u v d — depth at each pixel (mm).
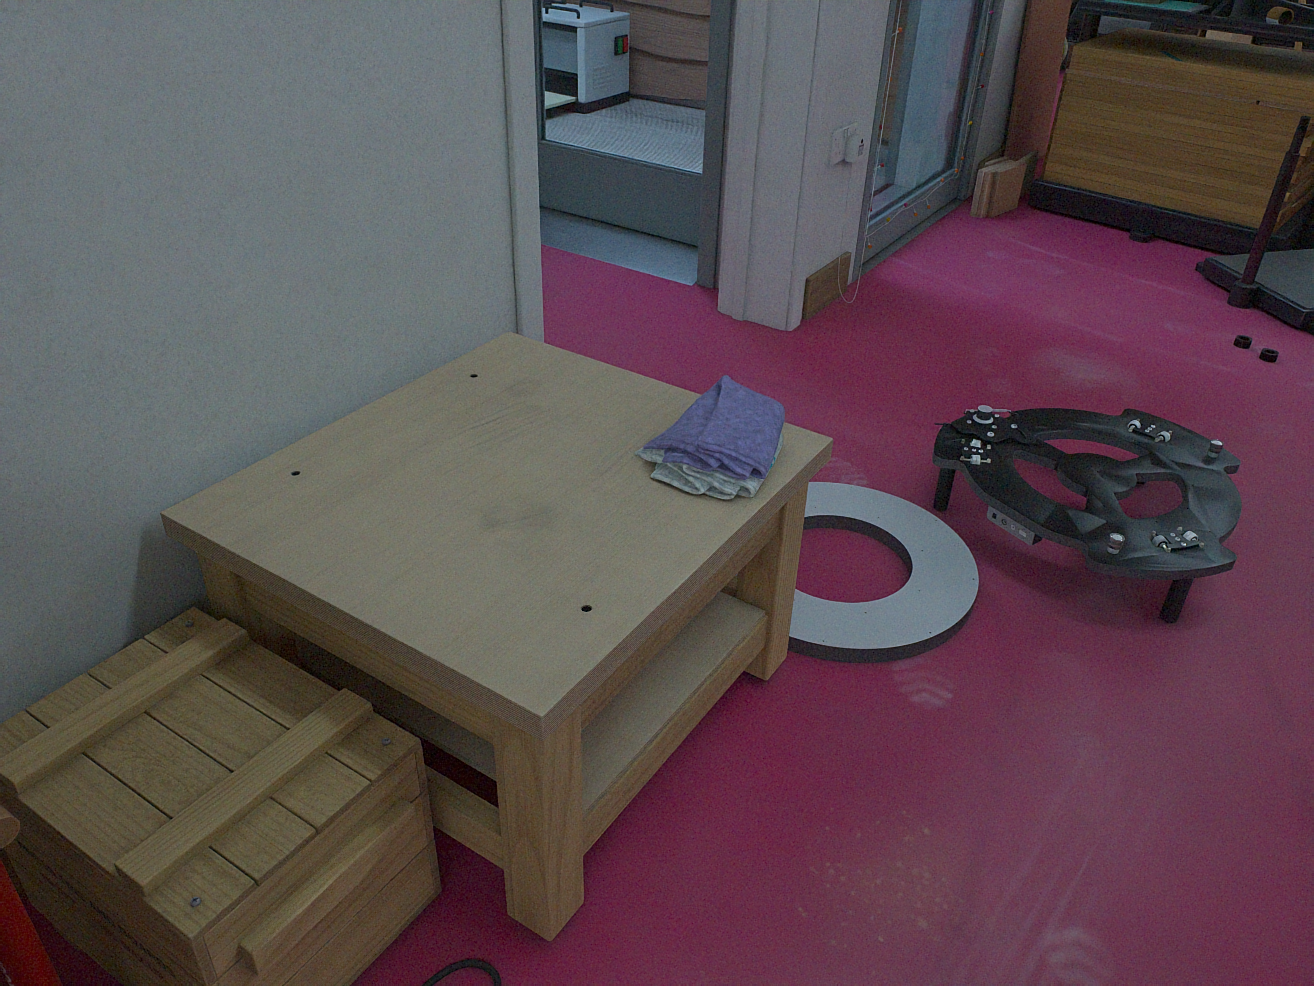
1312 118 3104
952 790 1503
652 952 1277
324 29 1294
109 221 1143
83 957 1250
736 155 2652
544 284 3030
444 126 1518
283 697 1216
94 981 1226
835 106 2620
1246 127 3224
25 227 1071
